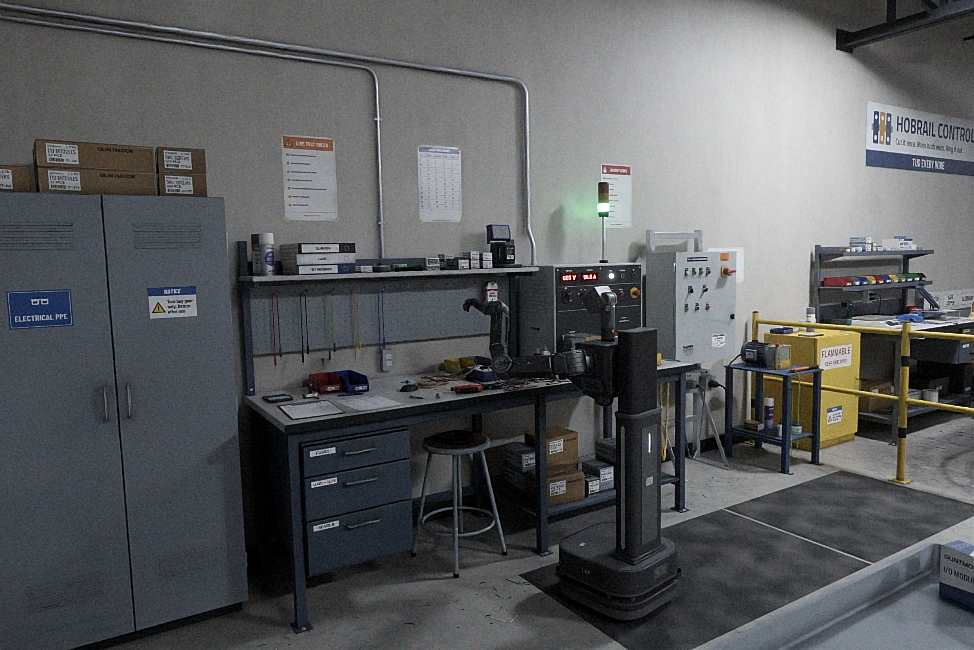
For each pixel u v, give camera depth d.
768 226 5.480
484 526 3.901
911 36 6.412
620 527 2.863
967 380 6.270
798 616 1.342
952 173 7.015
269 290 3.344
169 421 2.758
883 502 4.114
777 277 5.592
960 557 1.457
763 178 5.402
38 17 2.819
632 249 4.703
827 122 5.803
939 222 6.955
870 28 5.628
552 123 4.260
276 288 3.361
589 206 4.470
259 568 3.405
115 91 2.986
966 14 5.077
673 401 5.037
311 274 3.199
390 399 3.156
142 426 2.706
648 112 4.689
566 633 2.776
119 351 2.643
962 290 7.165
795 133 5.579
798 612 1.341
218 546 2.894
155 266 2.689
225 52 3.214
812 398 5.153
